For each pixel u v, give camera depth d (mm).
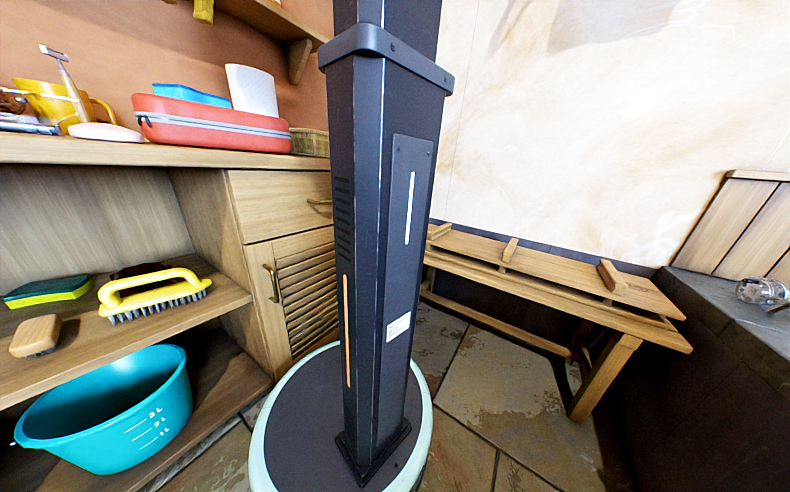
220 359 707
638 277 701
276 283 518
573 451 632
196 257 678
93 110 494
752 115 555
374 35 149
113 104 514
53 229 484
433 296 1050
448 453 601
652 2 585
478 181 961
